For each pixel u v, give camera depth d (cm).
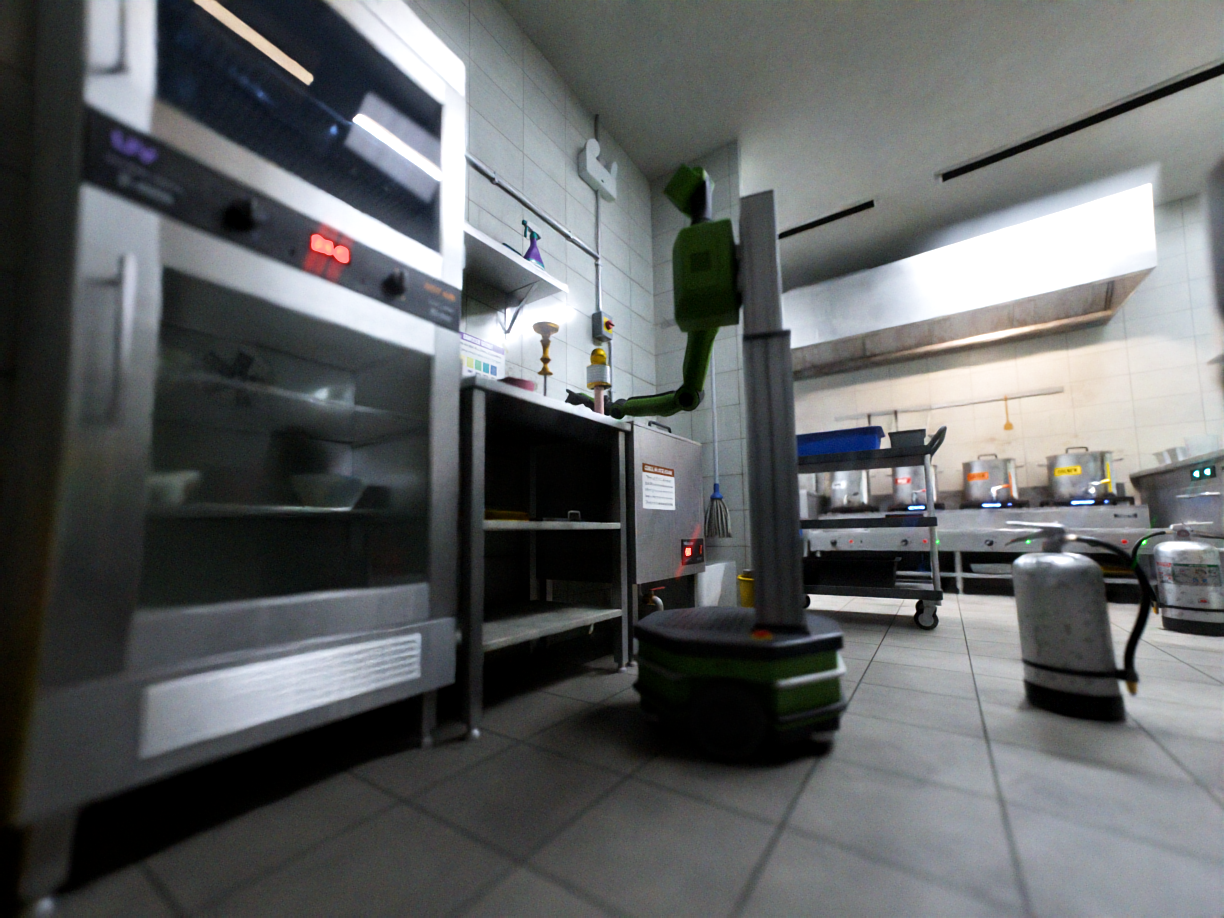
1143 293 361.6
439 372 115.3
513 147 213.7
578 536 190.7
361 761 104.4
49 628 63.8
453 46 189.6
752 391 118.0
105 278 70.1
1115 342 367.1
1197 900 66.3
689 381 166.0
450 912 62.7
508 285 196.8
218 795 92.6
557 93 243.0
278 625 84.2
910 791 89.6
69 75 76.3
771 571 112.5
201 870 72.6
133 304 72.1
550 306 227.6
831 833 77.5
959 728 117.3
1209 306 344.3
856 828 78.7
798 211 352.9
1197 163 323.3
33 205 93.4
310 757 106.8
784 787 91.3
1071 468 345.2
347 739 115.7
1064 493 348.2
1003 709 129.5
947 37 233.6
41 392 77.0
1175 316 352.2
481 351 190.6
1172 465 293.9
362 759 105.3
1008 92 263.4
